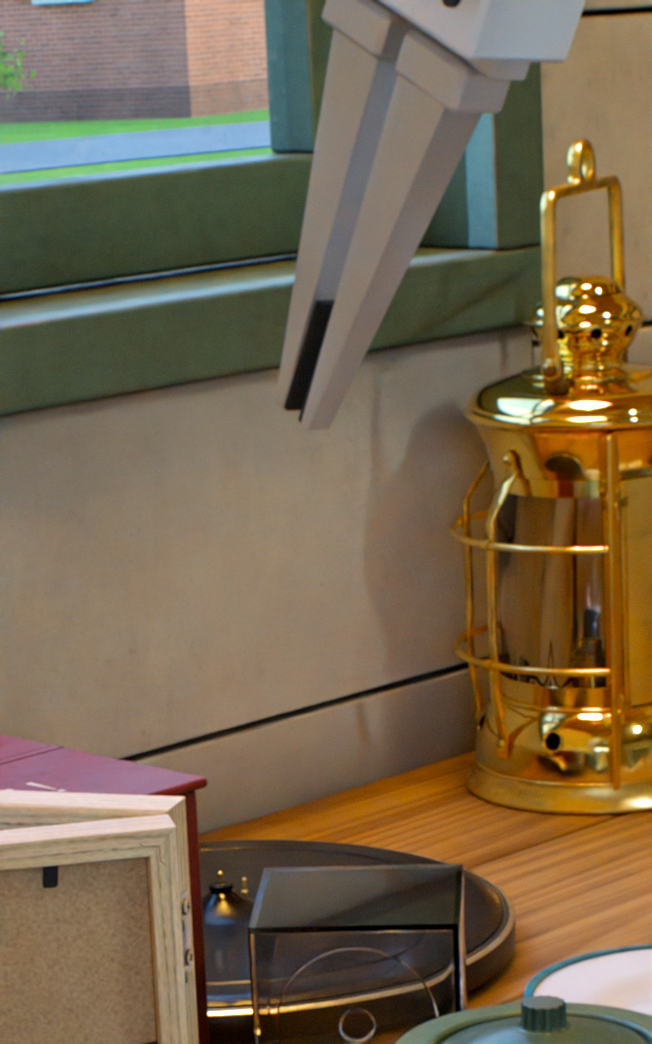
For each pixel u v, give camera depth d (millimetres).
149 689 1491
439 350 1587
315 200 796
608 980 1234
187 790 1124
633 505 1487
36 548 1426
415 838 1496
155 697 1495
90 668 1463
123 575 1466
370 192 777
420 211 773
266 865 1393
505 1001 1261
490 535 1502
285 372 819
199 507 1492
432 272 1555
